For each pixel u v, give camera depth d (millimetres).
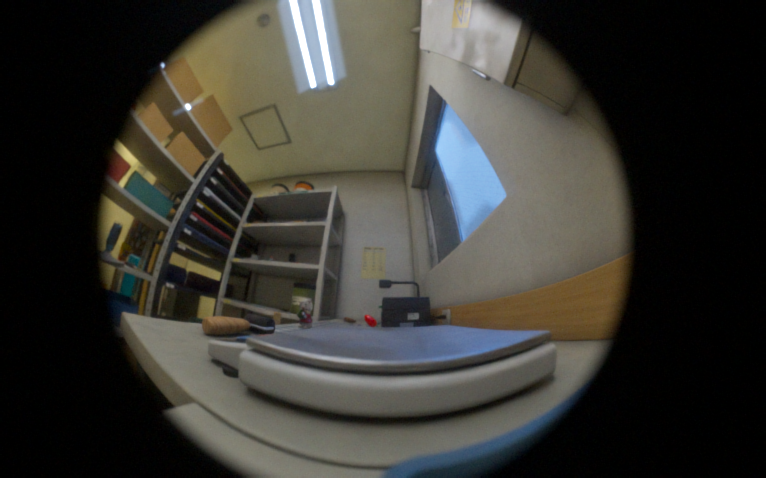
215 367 86
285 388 71
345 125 1388
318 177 1959
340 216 1644
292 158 1749
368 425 62
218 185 1000
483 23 80
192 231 808
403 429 57
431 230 1295
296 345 100
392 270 1404
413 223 1441
